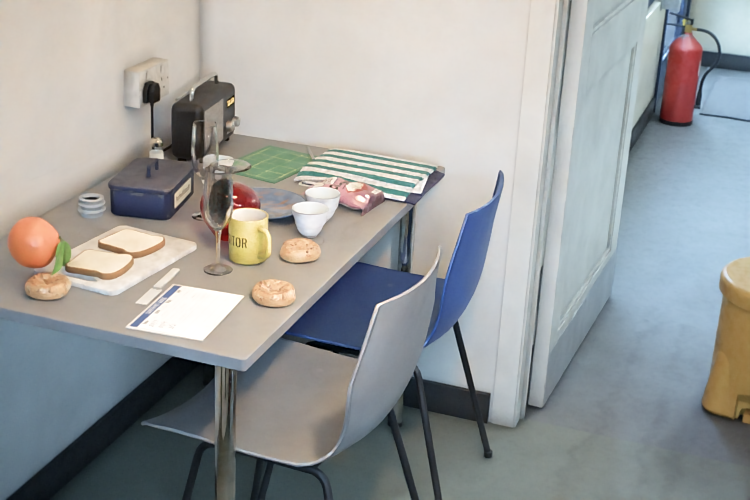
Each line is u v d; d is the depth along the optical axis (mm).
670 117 6414
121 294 2512
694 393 3817
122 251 2662
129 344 2358
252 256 2664
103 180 3151
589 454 3466
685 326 4247
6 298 2470
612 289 4501
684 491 3319
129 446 3393
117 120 3165
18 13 2704
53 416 3121
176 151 3238
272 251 2750
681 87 6344
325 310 3151
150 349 2346
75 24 2915
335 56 3388
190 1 3415
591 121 3635
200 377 3763
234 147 3396
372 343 2373
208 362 2311
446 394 3605
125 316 2422
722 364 3653
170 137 3442
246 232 2641
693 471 3411
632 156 5928
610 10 3594
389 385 2501
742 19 7469
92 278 2553
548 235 3492
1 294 2486
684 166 5827
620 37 3735
